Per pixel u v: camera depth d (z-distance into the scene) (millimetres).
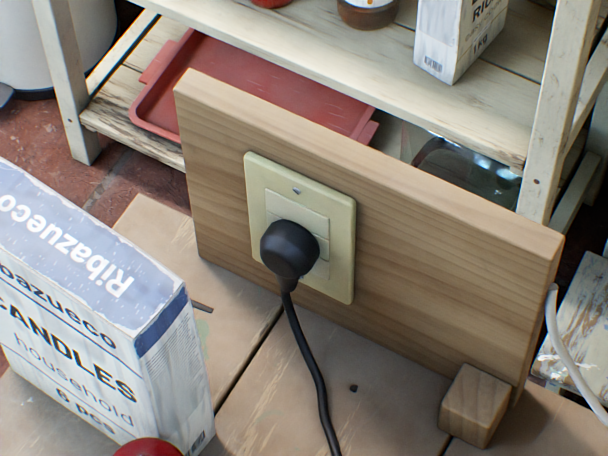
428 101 1552
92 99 2010
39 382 882
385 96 1556
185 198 2050
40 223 733
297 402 891
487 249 752
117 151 2102
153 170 2079
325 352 911
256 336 919
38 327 785
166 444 773
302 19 1624
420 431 878
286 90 1994
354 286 867
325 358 909
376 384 898
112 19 2170
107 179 2074
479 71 1576
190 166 858
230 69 2017
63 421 884
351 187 777
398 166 763
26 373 887
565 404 888
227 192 859
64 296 711
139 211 976
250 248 902
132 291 708
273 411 887
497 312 798
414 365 905
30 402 892
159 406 765
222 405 891
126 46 2049
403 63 1584
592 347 1648
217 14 1630
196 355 774
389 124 1961
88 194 2057
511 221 742
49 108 2151
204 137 820
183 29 2067
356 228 809
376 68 1580
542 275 743
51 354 809
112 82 2010
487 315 807
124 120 1970
